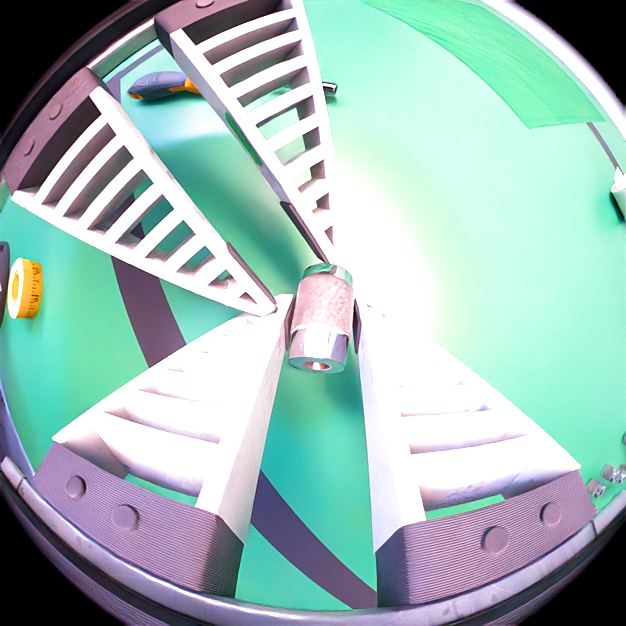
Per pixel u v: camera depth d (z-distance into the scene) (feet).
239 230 0.534
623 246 0.479
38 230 0.582
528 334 0.499
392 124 0.527
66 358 0.553
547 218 0.503
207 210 0.539
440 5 0.538
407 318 0.514
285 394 0.520
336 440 0.513
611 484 0.436
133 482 0.532
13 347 0.580
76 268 0.558
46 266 0.570
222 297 0.223
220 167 0.542
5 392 0.587
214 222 0.537
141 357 0.537
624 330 0.473
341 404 0.515
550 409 0.488
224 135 0.545
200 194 0.542
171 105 0.561
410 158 0.523
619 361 0.471
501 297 0.506
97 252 0.554
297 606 0.497
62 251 0.565
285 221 0.530
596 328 0.485
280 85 0.179
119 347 0.541
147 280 0.541
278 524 0.511
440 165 0.519
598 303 0.486
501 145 0.513
